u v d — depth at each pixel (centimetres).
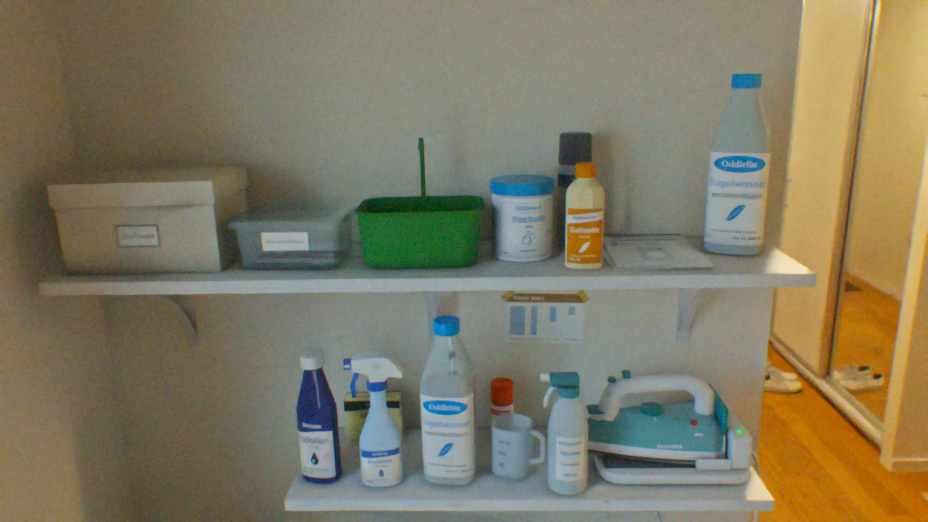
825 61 377.8
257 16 120.4
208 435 142.5
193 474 145.1
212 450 143.4
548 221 112.9
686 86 121.0
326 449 119.3
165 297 123.9
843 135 359.8
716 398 121.5
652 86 121.2
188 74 123.4
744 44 118.8
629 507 115.0
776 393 395.0
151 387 140.1
